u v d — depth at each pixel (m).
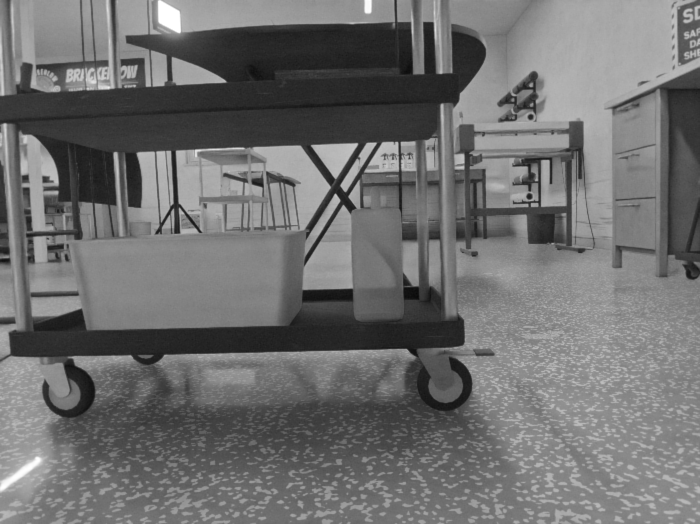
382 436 0.826
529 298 2.096
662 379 1.042
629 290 2.207
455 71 2.134
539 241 5.582
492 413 0.904
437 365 0.904
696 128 2.559
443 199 0.862
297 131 1.078
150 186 7.772
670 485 0.638
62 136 1.019
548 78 5.841
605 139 4.493
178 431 0.868
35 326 0.962
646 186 2.679
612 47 4.282
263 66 1.995
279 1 6.107
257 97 0.844
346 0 6.149
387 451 0.772
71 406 0.929
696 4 2.305
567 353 1.266
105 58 7.640
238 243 0.946
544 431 0.820
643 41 3.790
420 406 0.951
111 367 1.273
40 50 7.376
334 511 0.615
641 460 0.708
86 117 0.856
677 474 0.664
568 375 1.096
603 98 4.495
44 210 5.360
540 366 1.168
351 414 0.923
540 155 4.167
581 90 4.954
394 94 0.839
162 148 1.244
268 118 0.928
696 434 0.780
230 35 1.551
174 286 0.962
